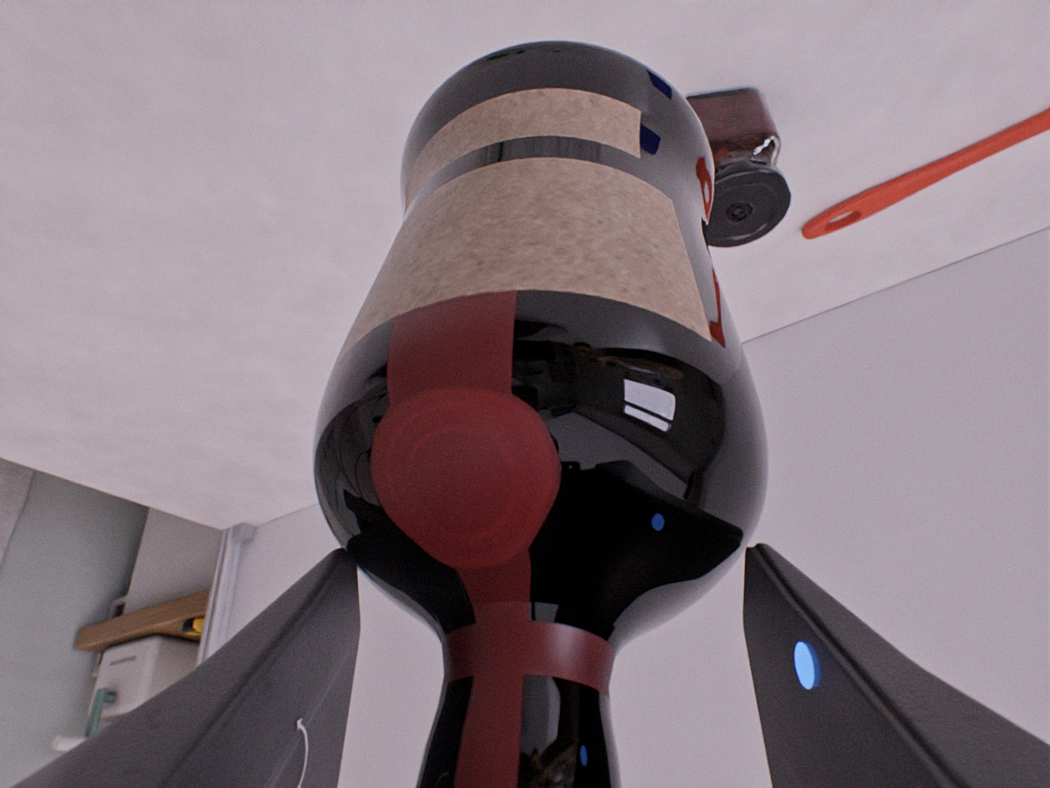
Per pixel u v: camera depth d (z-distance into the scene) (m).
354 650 0.089
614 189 0.097
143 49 0.351
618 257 0.084
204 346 0.555
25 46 0.347
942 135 0.426
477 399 0.073
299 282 0.500
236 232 0.457
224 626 0.798
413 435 0.075
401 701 0.626
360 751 0.627
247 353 0.565
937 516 0.457
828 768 0.065
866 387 0.520
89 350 0.550
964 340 0.496
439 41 0.357
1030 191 0.469
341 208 0.445
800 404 0.542
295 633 0.070
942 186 0.460
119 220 0.442
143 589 1.055
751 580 0.087
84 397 0.604
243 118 0.387
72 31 0.342
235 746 0.058
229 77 0.367
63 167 0.407
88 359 0.560
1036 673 0.396
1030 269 0.493
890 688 0.058
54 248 0.459
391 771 0.600
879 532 0.472
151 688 0.941
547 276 0.080
